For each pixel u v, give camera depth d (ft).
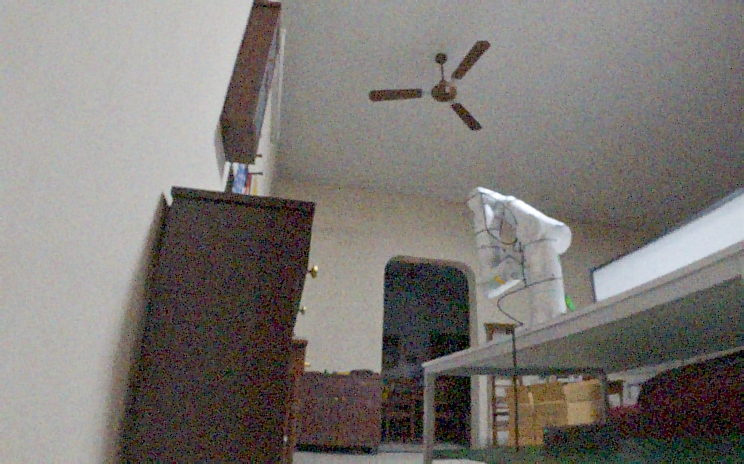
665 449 4.639
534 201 18.418
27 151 1.238
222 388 2.488
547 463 4.550
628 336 4.802
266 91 5.422
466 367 7.661
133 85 2.074
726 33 8.926
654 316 3.799
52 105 1.348
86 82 1.571
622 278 8.272
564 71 11.235
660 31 9.370
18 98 1.136
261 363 2.595
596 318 3.526
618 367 7.753
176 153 3.086
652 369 17.615
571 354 6.156
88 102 1.622
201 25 3.141
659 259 7.313
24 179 1.243
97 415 1.964
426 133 14.482
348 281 16.526
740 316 3.915
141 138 2.325
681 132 12.991
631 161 14.953
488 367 7.676
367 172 17.010
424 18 10.061
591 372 8.136
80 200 1.683
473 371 7.655
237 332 2.641
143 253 2.605
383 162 16.293
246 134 4.718
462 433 27.734
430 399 7.296
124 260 2.284
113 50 1.758
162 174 2.819
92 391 1.908
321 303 15.996
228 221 2.916
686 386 6.700
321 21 10.307
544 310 4.534
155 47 2.279
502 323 16.292
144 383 2.401
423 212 18.322
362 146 15.392
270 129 11.191
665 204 17.791
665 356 6.624
